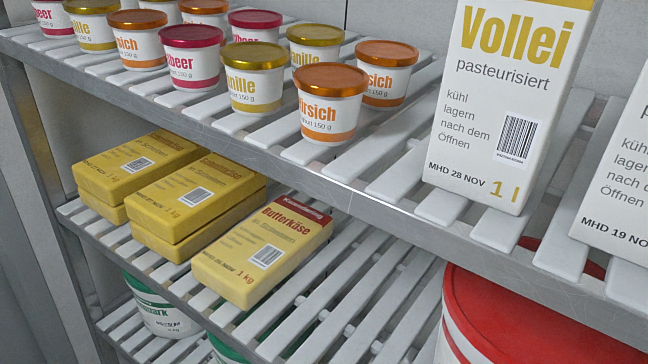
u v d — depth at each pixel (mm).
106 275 1243
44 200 932
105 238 862
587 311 330
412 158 460
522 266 346
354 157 455
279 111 545
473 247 365
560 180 746
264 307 744
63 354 1216
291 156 452
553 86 324
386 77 522
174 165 947
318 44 558
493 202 390
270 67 483
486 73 346
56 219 947
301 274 811
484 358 486
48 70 675
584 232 356
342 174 428
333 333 709
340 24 864
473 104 363
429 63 756
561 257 346
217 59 565
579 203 408
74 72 630
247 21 605
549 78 323
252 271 745
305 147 467
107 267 1236
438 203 397
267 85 498
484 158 377
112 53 672
